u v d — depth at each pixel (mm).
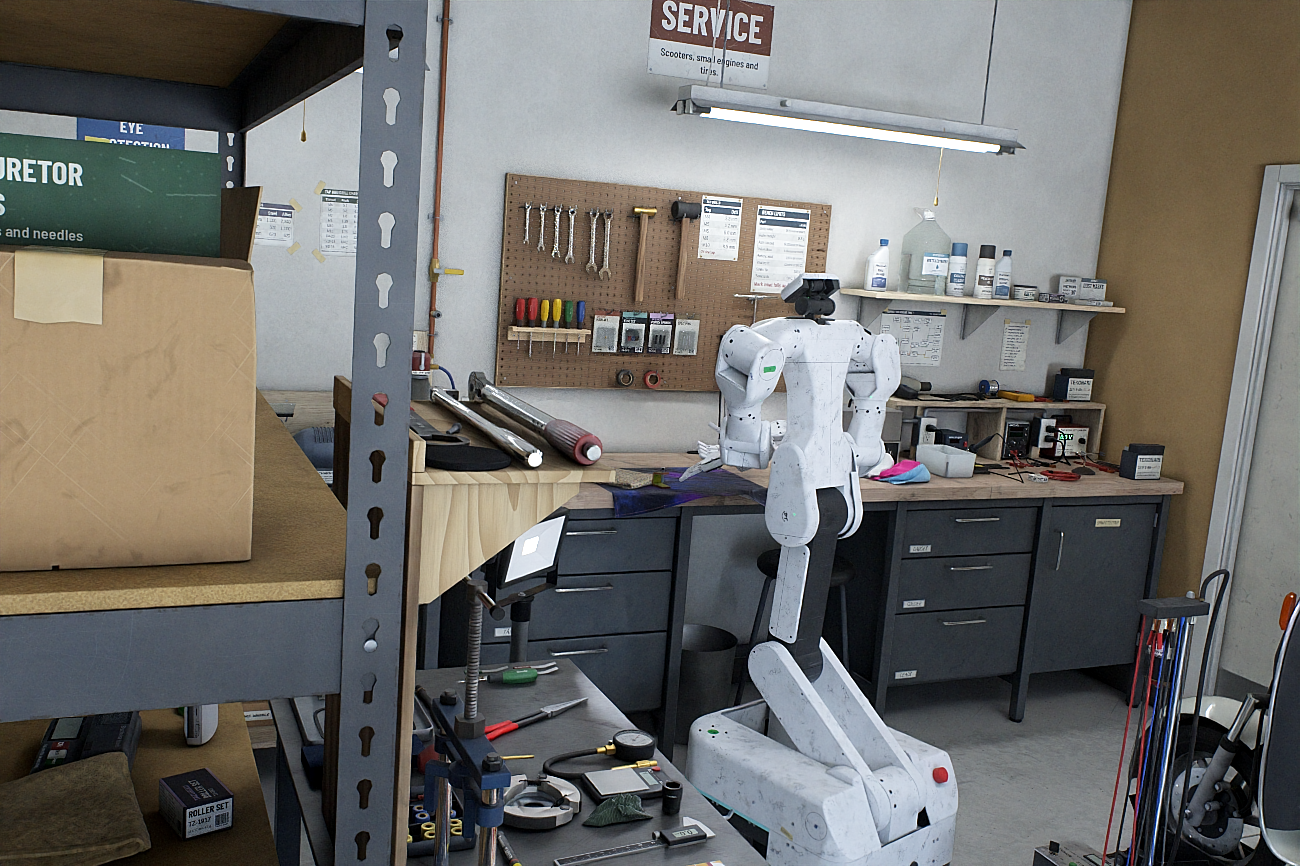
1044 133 4616
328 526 903
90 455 741
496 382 3863
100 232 845
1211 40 4340
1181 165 4460
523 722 1888
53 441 731
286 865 1999
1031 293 4527
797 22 4101
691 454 4184
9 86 1685
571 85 3815
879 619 4003
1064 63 4596
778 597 3088
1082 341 4883
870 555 4121
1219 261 4304
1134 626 4495
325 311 3626
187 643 738
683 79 3967
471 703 1266
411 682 1125
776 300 4235
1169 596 4503
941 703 4437
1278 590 4137
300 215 3547
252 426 779
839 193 4290
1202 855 2760
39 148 821
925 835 2943
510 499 1140
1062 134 4653
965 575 4111
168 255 817
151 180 853
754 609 4459
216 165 869
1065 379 4721
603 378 4015
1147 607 2403
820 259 4279
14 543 732
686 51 3953
